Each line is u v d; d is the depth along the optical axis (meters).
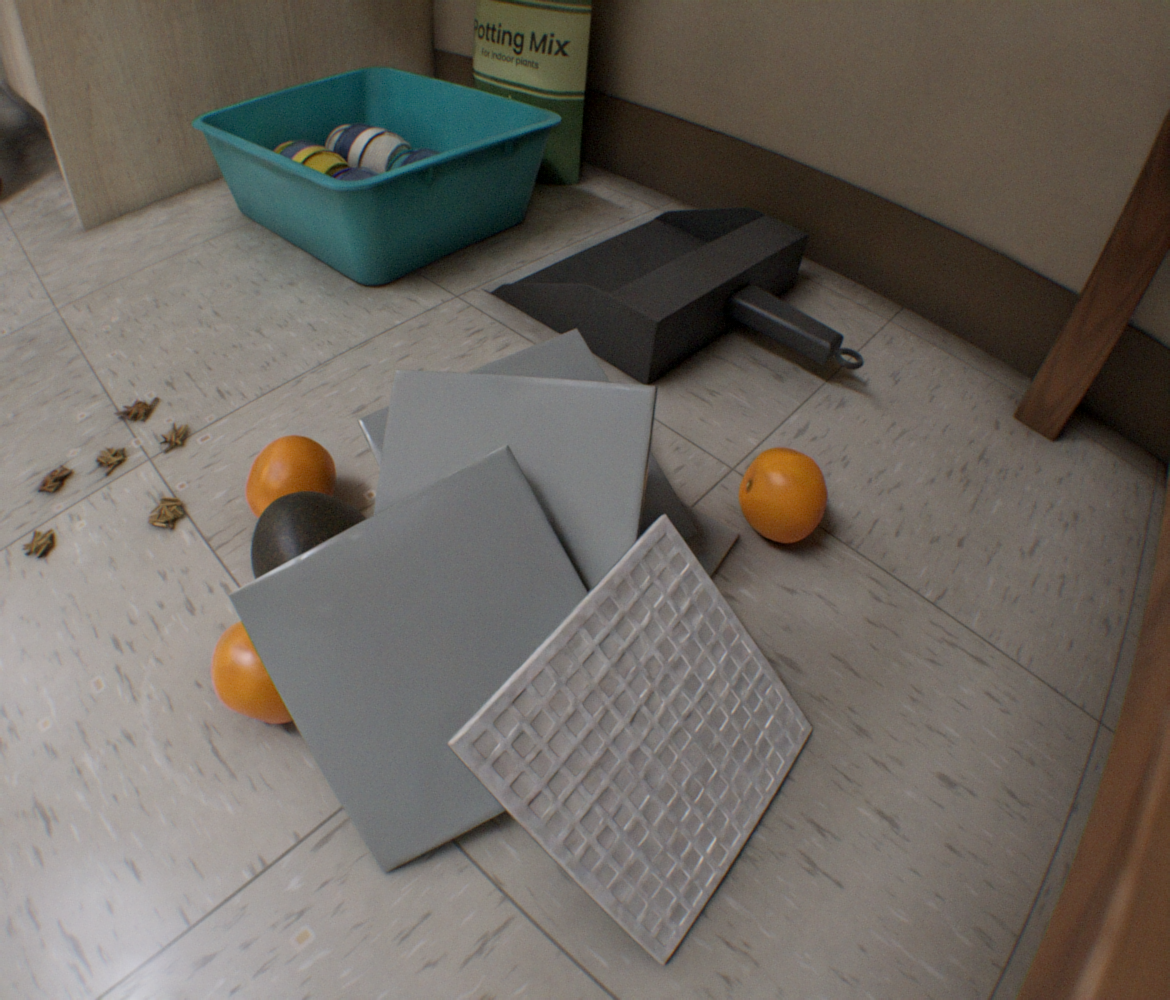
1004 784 0.325
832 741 0.345
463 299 0.615
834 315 0.640
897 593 0.415
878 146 0.595
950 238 0.589
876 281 0.672
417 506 0.306
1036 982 0.062
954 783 0.326
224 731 0.328
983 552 0.441
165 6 0.628
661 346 0.521
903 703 0.361
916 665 0.378
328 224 0.581
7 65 0.691
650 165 0.798
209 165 0.793
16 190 0.823
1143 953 0.054
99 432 0.474
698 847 0.288
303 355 0.548
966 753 0.339
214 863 0.280
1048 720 0.351
